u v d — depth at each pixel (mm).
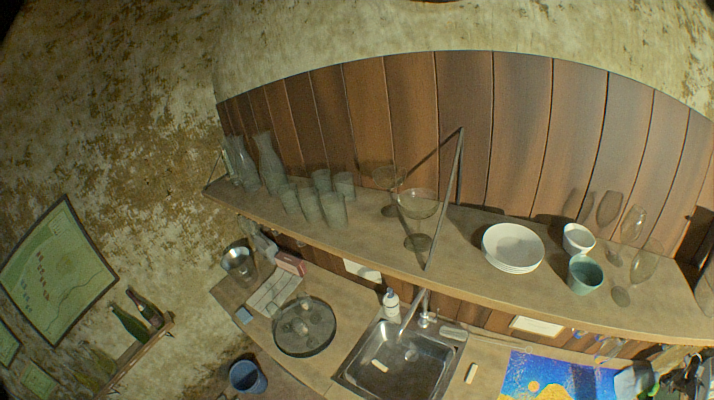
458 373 749
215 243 1325
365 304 1126
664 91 147
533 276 397
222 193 1002
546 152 430
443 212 486
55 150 340
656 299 208
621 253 354
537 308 336
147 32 461
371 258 527
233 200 909
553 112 372
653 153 231
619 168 317
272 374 1589
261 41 708
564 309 312
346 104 669
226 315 1447
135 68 555
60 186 410
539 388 575
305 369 854
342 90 646
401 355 1027
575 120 347
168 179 981
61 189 418
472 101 474
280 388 1479
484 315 847
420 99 542
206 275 1287
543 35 299
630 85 209
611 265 342
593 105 300
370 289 1202
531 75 358
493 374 702
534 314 338
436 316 892
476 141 524
